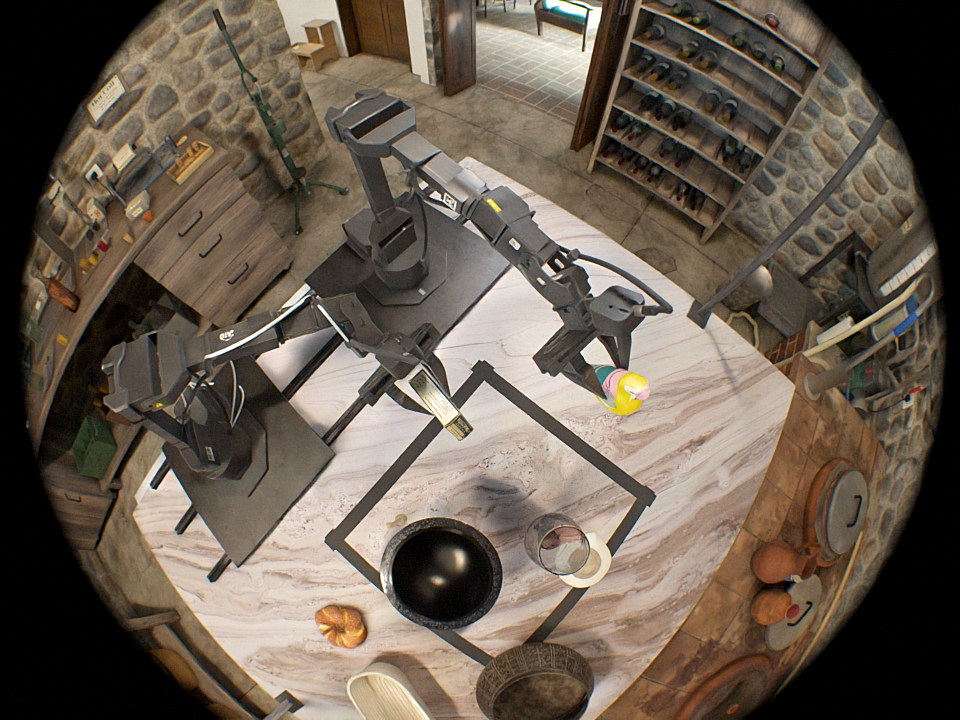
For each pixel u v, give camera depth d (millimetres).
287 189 2081
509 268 860
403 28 2428
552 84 2603
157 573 1100
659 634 526
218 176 1070
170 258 1069
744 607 671
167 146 1102
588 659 514
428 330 511
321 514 633
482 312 813
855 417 885
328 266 830
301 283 1788
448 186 398
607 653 517
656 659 641
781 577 587
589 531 629
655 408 727
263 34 1186
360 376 751
